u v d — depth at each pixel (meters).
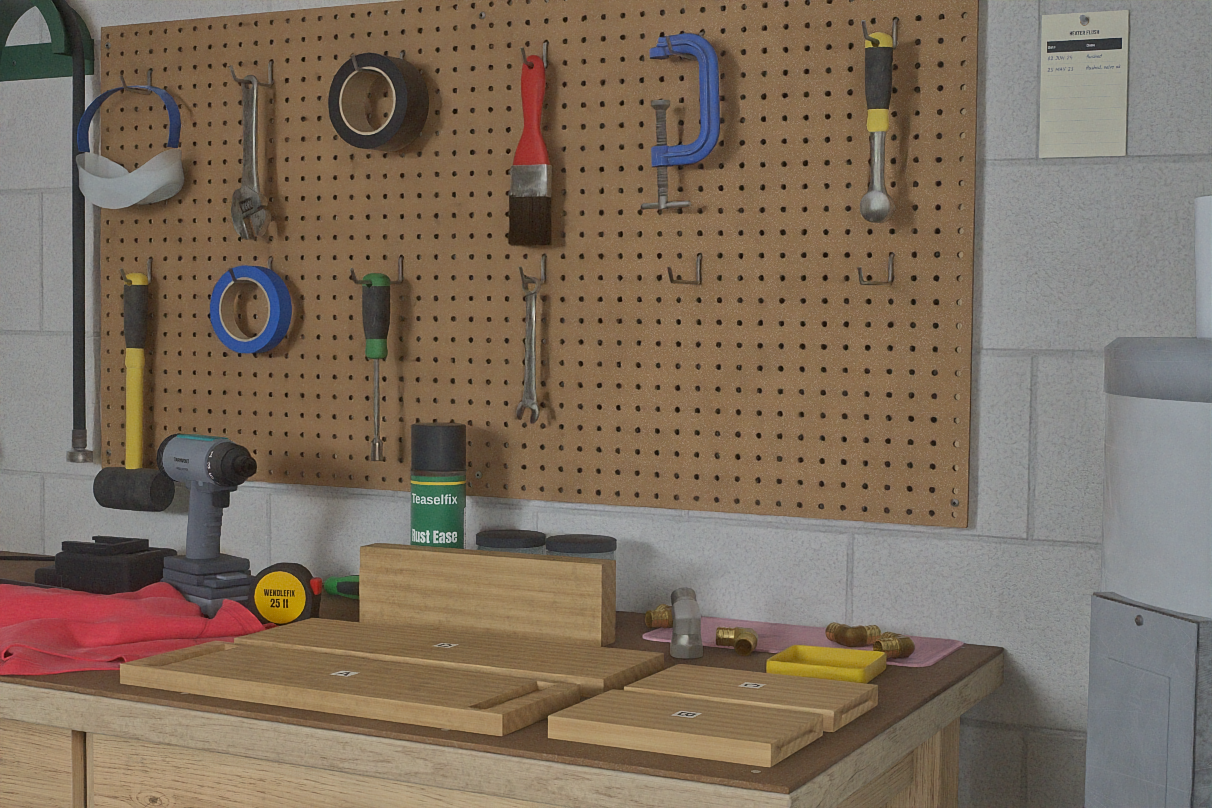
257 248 2.298
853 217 1.933
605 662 1.698
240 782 1.617
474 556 1.931
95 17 2.438
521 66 2.110
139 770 1.671
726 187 1.998
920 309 1.903
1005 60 1.875
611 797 1.393
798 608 2.009
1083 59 1.832
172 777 1.653
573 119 2.082
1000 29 1.875
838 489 1.954
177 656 1.705
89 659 1.746
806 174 1.955
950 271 1.887
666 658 1.818
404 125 2.107
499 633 1.923
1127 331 1.830
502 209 2.131
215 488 2.034
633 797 1.384
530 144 2.064
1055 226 1.859
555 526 2.146
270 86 2.273
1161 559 1.330
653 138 2.036
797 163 1.959
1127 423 1.378
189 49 2.335
